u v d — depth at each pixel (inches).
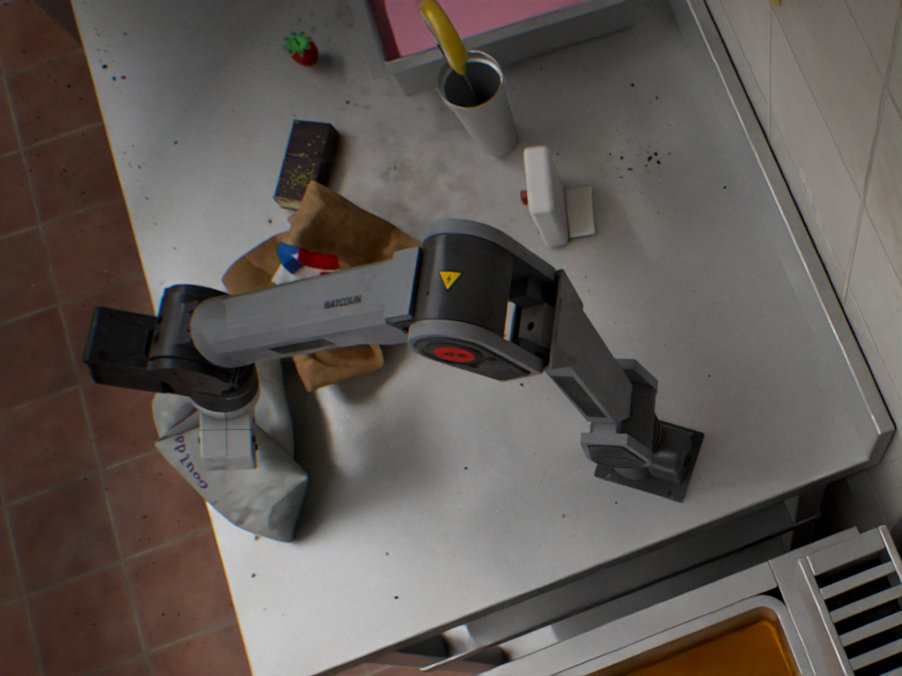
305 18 45.69
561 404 41.16
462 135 44.17
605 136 44.07
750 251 42.68
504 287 25.10
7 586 75.45
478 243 24.55
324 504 40.28
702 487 40.25
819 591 32.93
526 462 40.59
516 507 40.15
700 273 42.46
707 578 67.82
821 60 28.70
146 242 43.13
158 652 74.13
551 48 44.83
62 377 79.36
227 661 73.92
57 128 84.68
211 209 43.46
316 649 38.91
